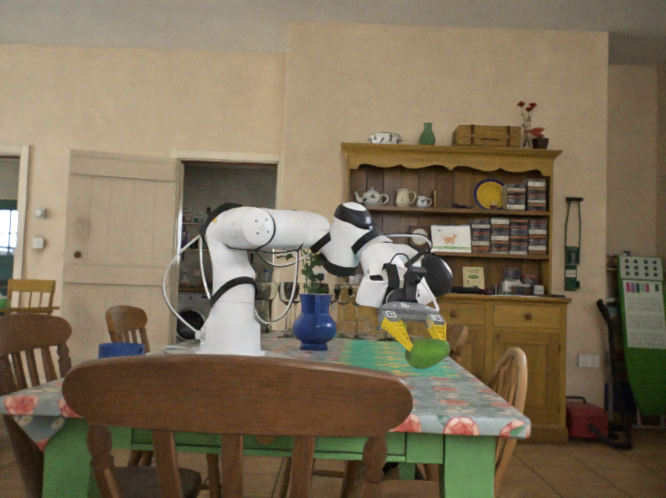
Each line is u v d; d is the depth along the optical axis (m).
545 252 4.467
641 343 4.875
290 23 4.819
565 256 4.702
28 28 5.145
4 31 5.226
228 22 4.890
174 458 0.870
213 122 5.455
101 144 5.444
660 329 4.907
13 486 2.958
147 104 5.463
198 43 5.340
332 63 4.802
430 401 1.188
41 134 5.448
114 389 0.857
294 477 0.868
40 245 5.371
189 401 0.842
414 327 4.201
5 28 5.162
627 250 5.400
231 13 4.726
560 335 4.199
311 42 4.811
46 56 5.485
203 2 4.557
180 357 0.837
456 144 4.557
